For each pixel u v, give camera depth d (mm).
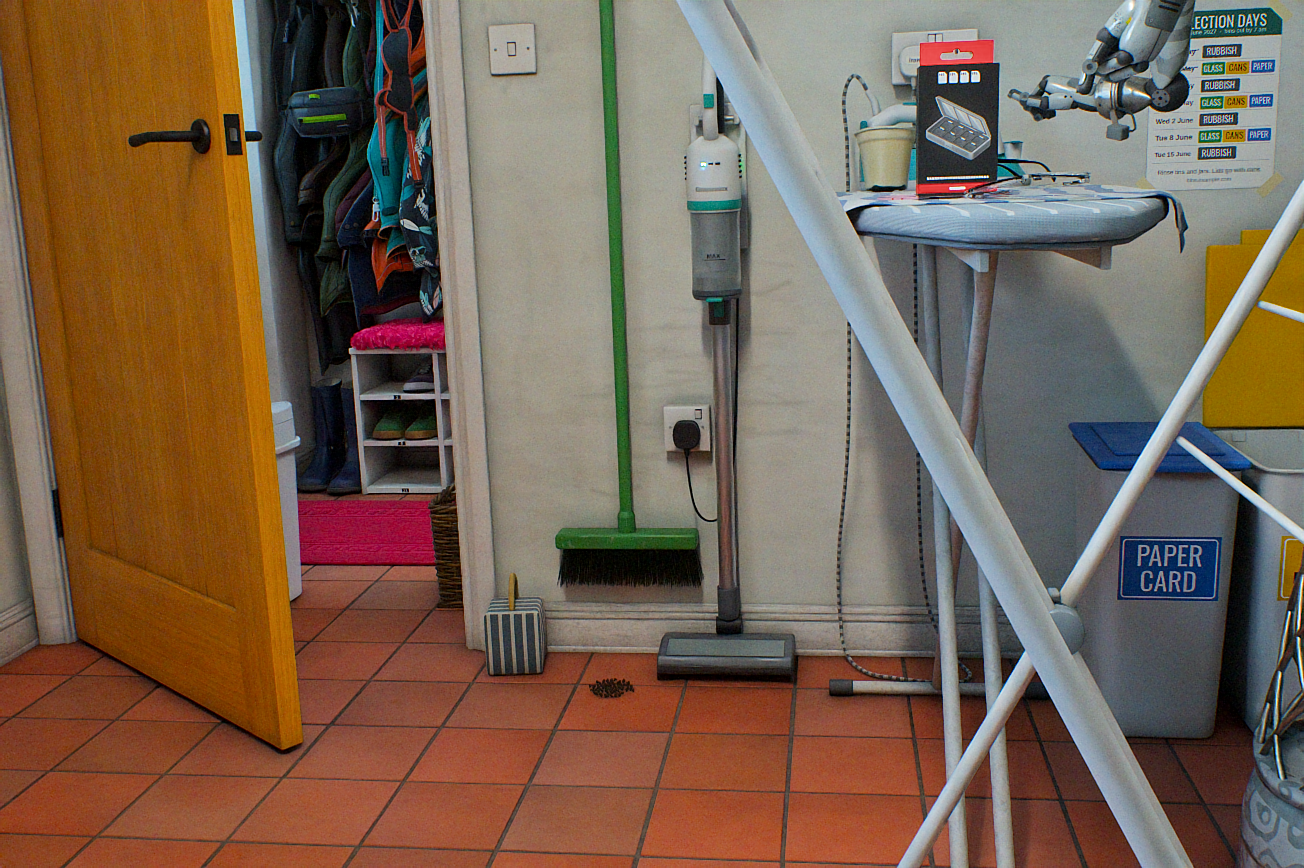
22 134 2465
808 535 2460
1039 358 2338
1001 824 1612
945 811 1107
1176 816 1836
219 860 1810
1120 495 1038
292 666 2123
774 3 2274
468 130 2389
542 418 2482
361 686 2417
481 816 1907
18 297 2563
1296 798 1490
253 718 2183
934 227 1143
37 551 2661
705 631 2509
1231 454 1996
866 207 1327
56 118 2368
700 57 2309
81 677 2512
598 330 2433
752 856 1769
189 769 2096
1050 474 2377
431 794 1982
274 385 3948
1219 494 1973
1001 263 2313
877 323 501
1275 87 2195
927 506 2419
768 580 2488
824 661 2458
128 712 2335
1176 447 2034
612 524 2506
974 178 1456
